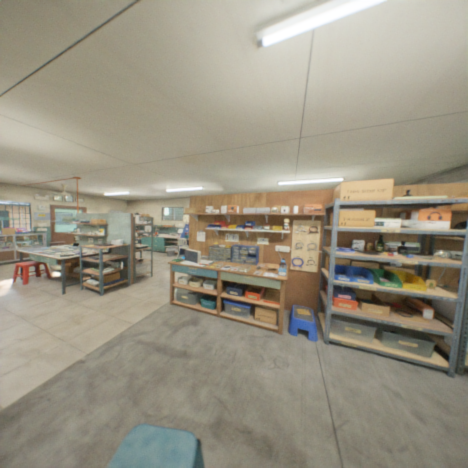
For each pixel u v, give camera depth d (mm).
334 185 3331
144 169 2550
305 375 1142
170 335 1509
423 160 1961
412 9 595
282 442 791
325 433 828
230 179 3040
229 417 887
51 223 4580
